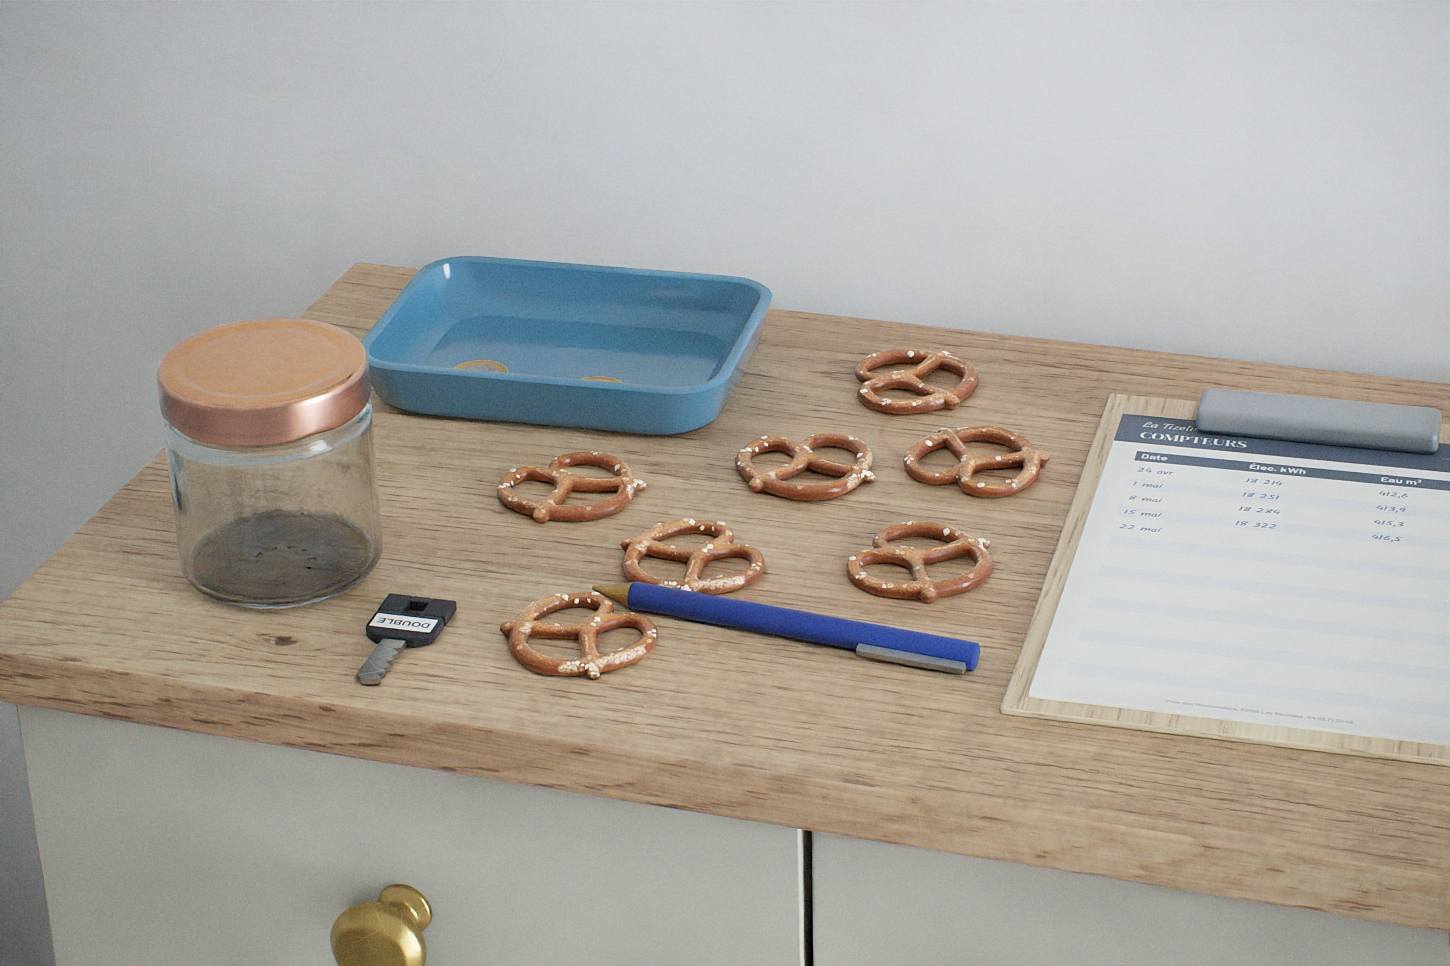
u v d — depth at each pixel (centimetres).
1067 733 100.9
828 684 103.9
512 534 113.6
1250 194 123.5
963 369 123.7
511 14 130.0
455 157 133.9
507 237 134.9
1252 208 123.8
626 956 106.0
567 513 114.1
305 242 138.2
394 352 124.6
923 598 108.2
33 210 141.9
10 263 143.7
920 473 116.1
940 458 118.2
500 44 130.8
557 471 116.6
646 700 103.3
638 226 132.7
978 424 120.6
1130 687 102.5
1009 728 101.2
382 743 103.7
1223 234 124.7
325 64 133.8
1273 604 107.0
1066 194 126.0
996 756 99.8
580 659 104.7
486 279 129.6
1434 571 108.8
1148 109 123.2
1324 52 120.0
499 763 102.6
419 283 127.7
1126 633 105.5
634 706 103.0
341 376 106.7
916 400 121.3
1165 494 114.3
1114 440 118.2
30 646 107.3
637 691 103.8
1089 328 128.3
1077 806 97.1
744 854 102.5
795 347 127.1
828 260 130.6
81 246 142.0
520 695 103.7
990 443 119.2
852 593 109.2
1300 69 120.6
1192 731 100.4
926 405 121.2
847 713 102.3
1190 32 121.3
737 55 127.6
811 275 131.2
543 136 132.1
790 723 101.8
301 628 108.0
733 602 106.9
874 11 124.9
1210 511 113.0
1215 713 100.9
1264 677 102.8
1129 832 96.2
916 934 101.8
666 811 102.7
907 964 102.5
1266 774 98.5
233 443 105.5
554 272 128.9
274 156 136.7
